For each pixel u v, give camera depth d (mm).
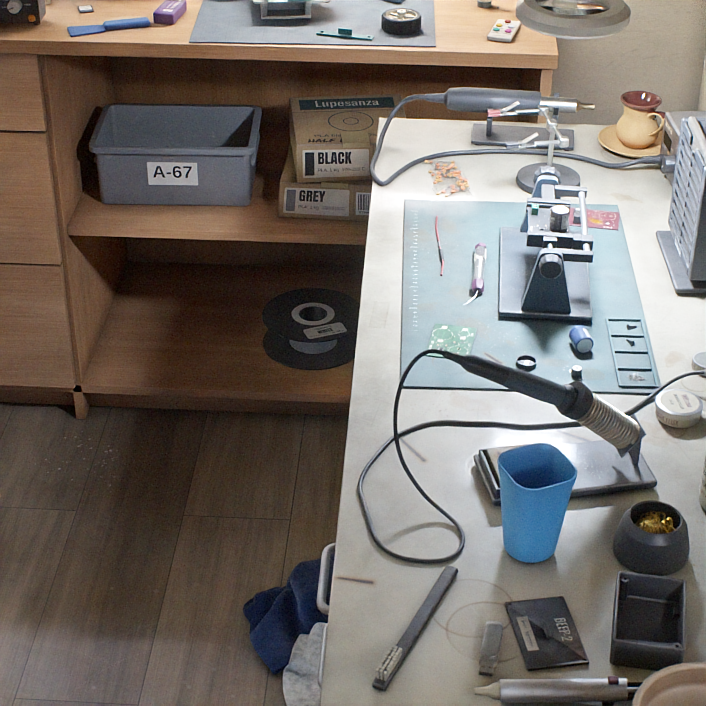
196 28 2426
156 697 2234
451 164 2092
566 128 2210
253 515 2600
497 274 1836
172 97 2977
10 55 2415
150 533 2556
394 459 1522
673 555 1363
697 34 2881
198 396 2793
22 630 2352
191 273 3149
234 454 2748
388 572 1376
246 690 2249
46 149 2505
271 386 2795
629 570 1381
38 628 2356
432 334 1715
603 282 1822
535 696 1228
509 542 1382
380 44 2373
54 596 2419
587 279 1806
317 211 2650
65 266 2652
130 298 3060
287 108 2977
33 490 2652
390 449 1536
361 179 2622
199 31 2415
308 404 2844
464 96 2132
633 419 1491
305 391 2782
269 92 2960
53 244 2607
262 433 2804
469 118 2967
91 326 2860
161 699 2231
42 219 2581
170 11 2442
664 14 2862
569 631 1308
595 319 1749
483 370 1396
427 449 1536
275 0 2440
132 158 2646
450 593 1353
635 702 1081
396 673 1267
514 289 1784
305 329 2841
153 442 2777
